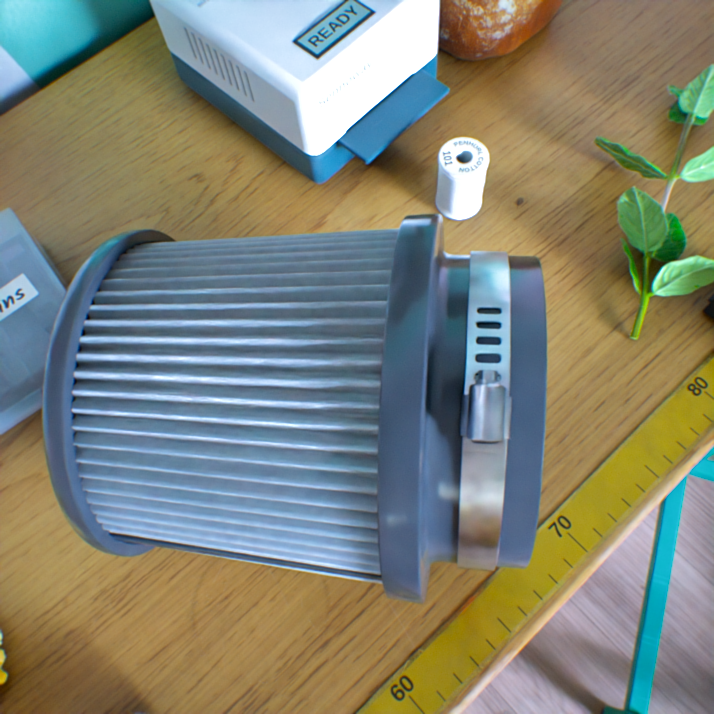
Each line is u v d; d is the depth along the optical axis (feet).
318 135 1.156
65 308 0.723
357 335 0.679
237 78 1.180
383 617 0.985
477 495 0.669
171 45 1.289
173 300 0.739
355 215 1.258
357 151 1.193
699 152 1.270
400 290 0.659
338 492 0.682
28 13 1.362
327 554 0.726
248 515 0.719
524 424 0.652
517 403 0.654
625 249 1.131
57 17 1.408
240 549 0.762
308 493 0.685
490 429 0.618
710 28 1.387
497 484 0.662
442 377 0.668
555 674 3.592
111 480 0.745
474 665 0.950
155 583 1.021
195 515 0.727
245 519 0.717
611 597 3.723
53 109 1.402
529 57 1.384
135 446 0.707
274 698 0.951
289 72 1.081
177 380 0.696
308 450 0.678
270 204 1.279
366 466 0.655
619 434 1.070
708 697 3.510
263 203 1.281
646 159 1.270
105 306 0.738
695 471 3.531
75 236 1.276
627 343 1.129
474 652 0.957
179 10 1.164
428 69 1.283
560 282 1.180
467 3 1.273
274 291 0.710
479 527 0.689
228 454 0.685
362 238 0.772
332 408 0.660
